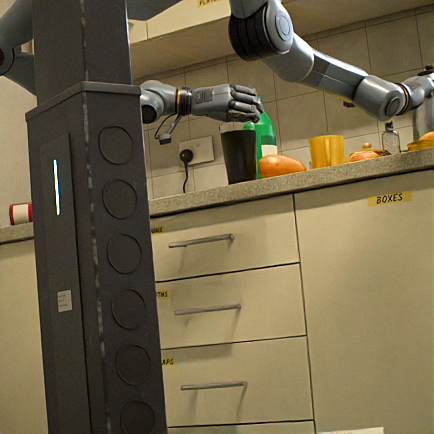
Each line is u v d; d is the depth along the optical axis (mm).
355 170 2211
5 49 2147
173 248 2477
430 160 2119
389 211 2185
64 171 1701
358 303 2208
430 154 2120
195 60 3142
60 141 1714
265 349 2322
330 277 2249
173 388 2448
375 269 2193
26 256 2729
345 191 2245
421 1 2741
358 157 2277
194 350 2424
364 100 1990
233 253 2387
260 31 1723
